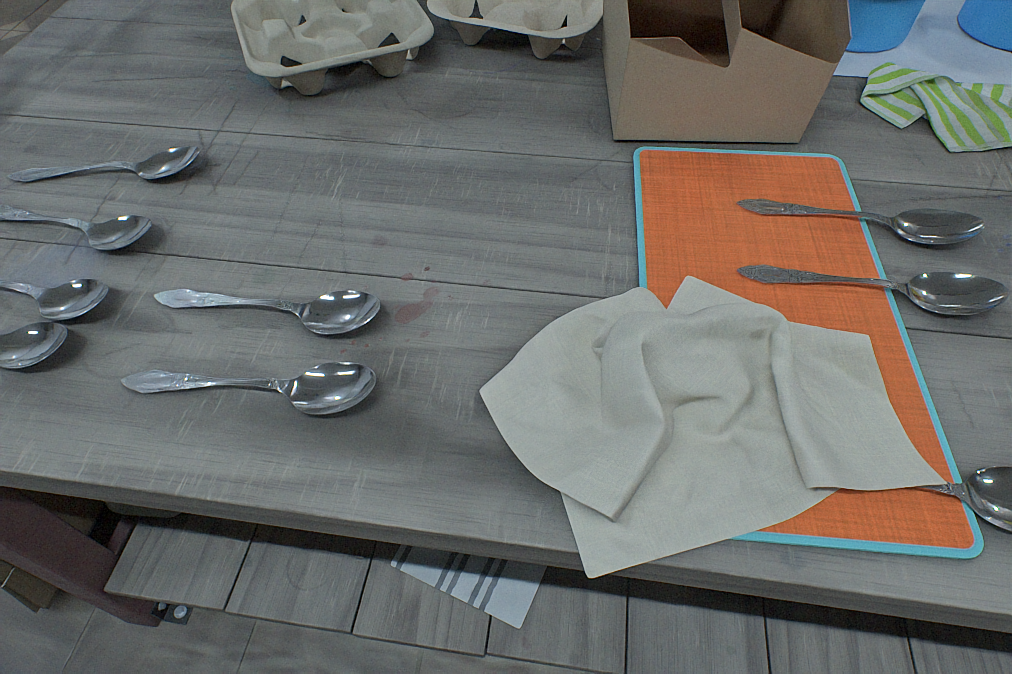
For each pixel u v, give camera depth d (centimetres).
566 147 64.7
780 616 88.9
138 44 79.3
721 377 43.0
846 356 45.8
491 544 40.7
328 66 67.2
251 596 92.1
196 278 54.5
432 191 60.9
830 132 65.3
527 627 88.7
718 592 91.1
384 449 44.1
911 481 40.2
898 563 38.6
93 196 61.5
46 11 248.3
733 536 39.3
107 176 63.3
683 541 39.3
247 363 48.8
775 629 87.9
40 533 81.0
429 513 41.2
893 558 38.8
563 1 75.3
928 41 75.6
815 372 46.4
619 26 61.5
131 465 43.7
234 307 52.4
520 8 74.0
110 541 99.6
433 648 88.0
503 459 43.4
